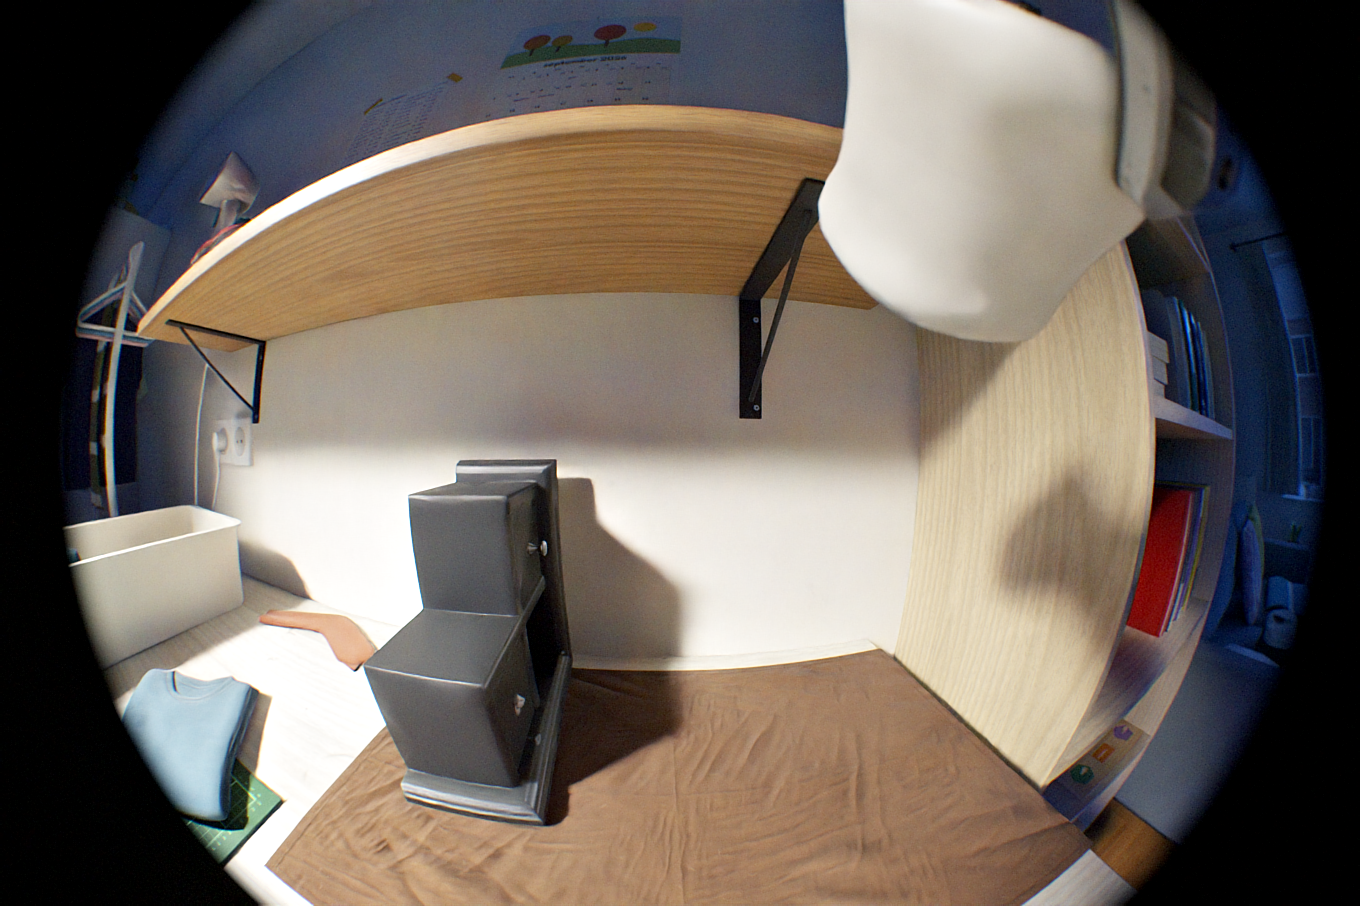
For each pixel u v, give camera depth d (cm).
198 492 33.0
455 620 23.7
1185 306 27.8
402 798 13.5
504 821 14.6
